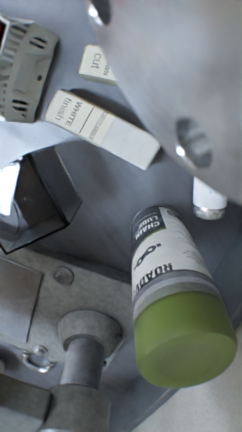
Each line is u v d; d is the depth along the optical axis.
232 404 0.199
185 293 0.140
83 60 0.215
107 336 0.301
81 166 0.283
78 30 0.225
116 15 0.056
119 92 0.251
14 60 0.192
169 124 0.068
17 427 0.179
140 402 0.356
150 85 0.065
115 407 0.449
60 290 0.312
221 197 0.251
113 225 0.307
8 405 0.174
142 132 0.241
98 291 0.310
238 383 0.206
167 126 0.070
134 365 0.403
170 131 0.070
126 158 0.251
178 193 0.289
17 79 0.210
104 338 0.298
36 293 0.313
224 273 0.297
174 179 0.283
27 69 0.221
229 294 0.268
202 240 0.309
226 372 0.233
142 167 0.253
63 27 0.224
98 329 0.300
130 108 0.257
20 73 0.210
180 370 0.127
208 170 0.063
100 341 0.298
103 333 0.299
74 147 0.275
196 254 0.192
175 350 0.120
